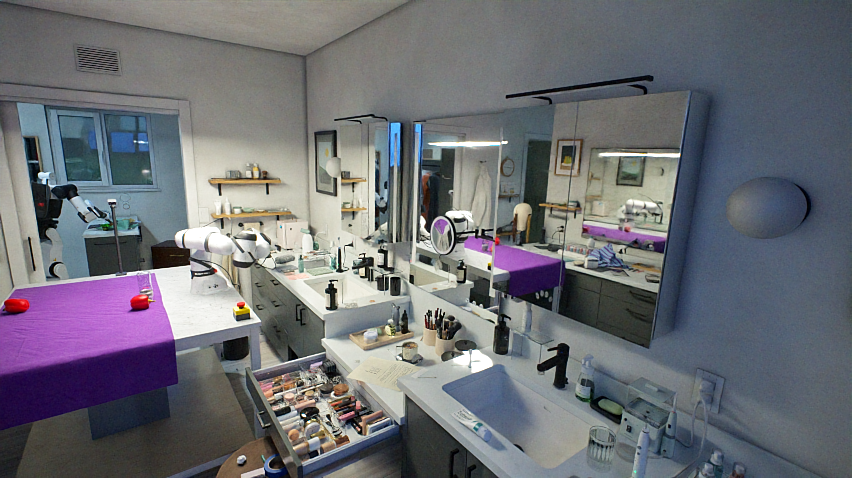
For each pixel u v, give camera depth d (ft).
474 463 4.052
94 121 15.877
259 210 11.521
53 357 5.266
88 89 8.975
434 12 6.711
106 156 16.344
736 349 3.682
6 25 8.081
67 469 6.276
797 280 3.293
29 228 8.918
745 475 3.651
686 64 3.794
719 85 3.599
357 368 6.225
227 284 8.333
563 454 4.626
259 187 11.489
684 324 4.021
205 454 6.681
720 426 3.847
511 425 5.116
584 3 4.558
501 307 6.084
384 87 8.217
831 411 3.200
